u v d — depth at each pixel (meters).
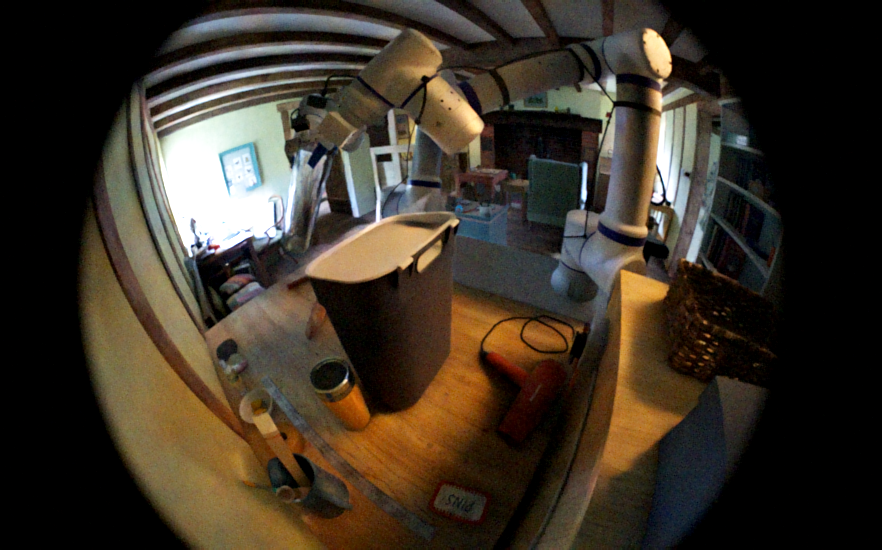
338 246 0.452
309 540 0.249
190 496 0.102
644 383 0.232
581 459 0.241
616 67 0.358
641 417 0.198
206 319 0.870
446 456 0.428
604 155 3.656
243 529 0.137
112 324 0.121
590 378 0.436
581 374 0.587
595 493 0.149
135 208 0.341
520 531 0.297
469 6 0.958
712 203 0.895
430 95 0.363
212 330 0.780
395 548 0.273
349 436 0.471
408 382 0.456
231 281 1.820
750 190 0.478
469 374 0.596
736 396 0.082
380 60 0.325
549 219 3.035
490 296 0.843
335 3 0.746
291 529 0.239
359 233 0.494
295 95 2.503
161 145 1.404
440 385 0.577
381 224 0.536
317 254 3.328
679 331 0.238
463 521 0.293
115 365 0.099
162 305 0.379
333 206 4.844
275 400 0.539
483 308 0.796
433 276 0.417
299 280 1.001
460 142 0.417
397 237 0.468
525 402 0.442
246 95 1.702
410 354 0.422
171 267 0.680
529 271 1.012
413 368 0.448
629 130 0.407
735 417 0.070
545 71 0.437
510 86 0.464
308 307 0.873
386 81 0.346
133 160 0.332
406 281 0.347
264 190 2.872
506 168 5.776
